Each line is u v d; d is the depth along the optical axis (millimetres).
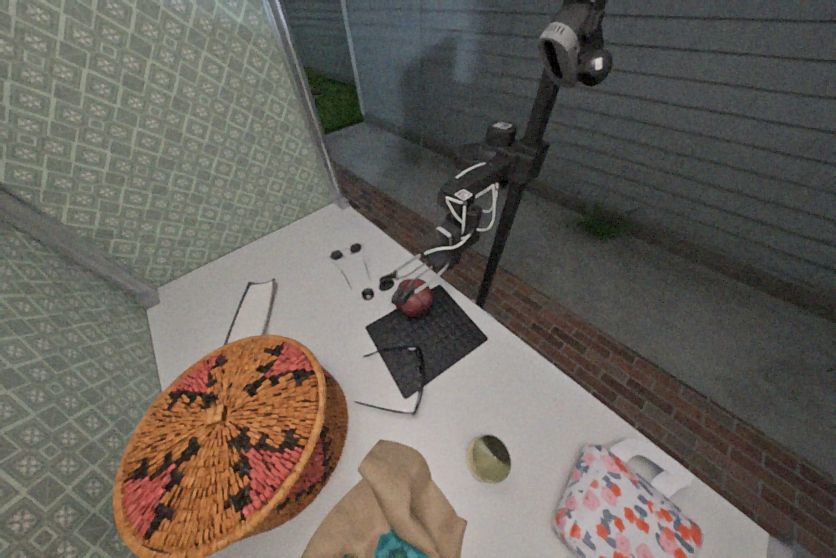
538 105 581
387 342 630
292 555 401
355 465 474
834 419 1102
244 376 402
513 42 1790
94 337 506
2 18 410
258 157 772
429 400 543
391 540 401
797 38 1045
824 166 1162
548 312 1501
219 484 316
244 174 771
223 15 569
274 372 410
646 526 356
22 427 321
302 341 644
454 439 495
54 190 541
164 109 586
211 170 709
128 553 333
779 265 1432
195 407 373
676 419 1122
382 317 677
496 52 1899
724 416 1123
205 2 541
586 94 1651
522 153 656
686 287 1584
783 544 376
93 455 371
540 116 590
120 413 450
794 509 925
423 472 441
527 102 1939
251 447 342
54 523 291
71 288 535
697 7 1174
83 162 547
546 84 547
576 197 2053
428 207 2240
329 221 969
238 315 679
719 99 1272
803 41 1039
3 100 448
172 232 727
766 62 1126
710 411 1138
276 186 856
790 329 1380
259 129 734
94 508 332
